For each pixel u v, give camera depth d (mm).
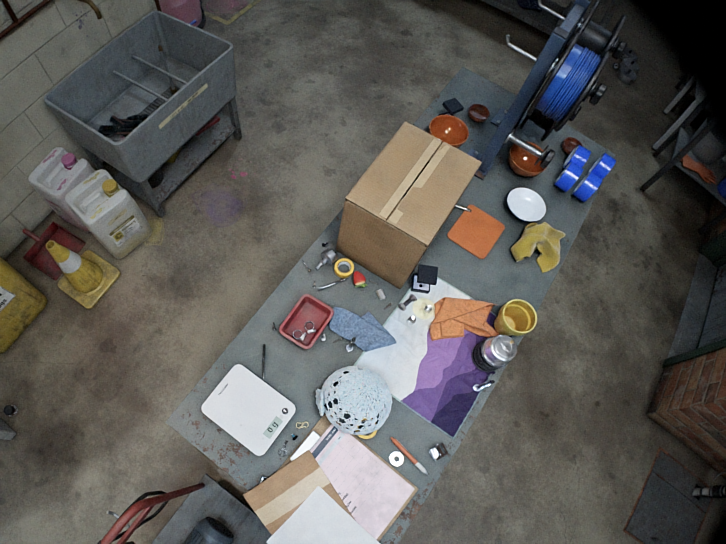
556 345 2082
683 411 1725
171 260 2239
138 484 1876
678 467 1869
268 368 1176
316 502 1056
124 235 2106
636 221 2328
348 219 1101
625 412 1966
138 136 1764
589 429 1943
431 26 2855
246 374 1153
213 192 2376
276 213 2330
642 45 2910
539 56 953
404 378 1166
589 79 882
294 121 2543
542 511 1826
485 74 2696
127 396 2006
